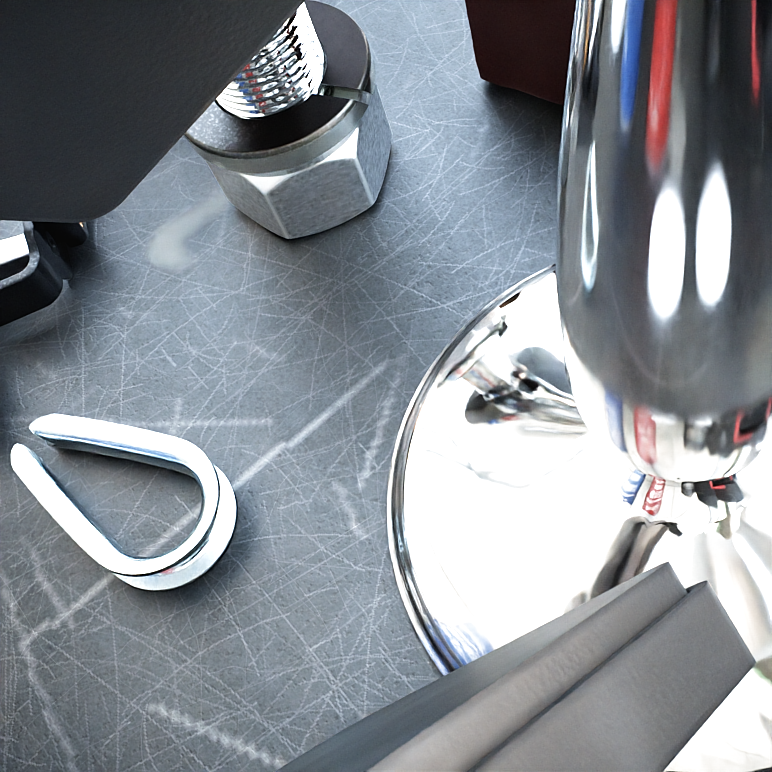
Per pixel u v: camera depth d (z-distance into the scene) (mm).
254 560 213
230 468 224
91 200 83
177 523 221
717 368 123
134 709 204
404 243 243
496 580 185
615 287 117
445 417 205
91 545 210
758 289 112
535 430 193
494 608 184
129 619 213
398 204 249
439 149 254
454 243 240
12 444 240
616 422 143
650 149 98
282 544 213
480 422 200
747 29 86
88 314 253
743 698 168
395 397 224
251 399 232
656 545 176
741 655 57
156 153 81
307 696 197
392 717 57
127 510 225
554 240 234
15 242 250
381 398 225
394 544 202
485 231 240
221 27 71
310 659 201
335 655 200
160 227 261
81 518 215
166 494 225
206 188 264
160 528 221
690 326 117
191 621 210
